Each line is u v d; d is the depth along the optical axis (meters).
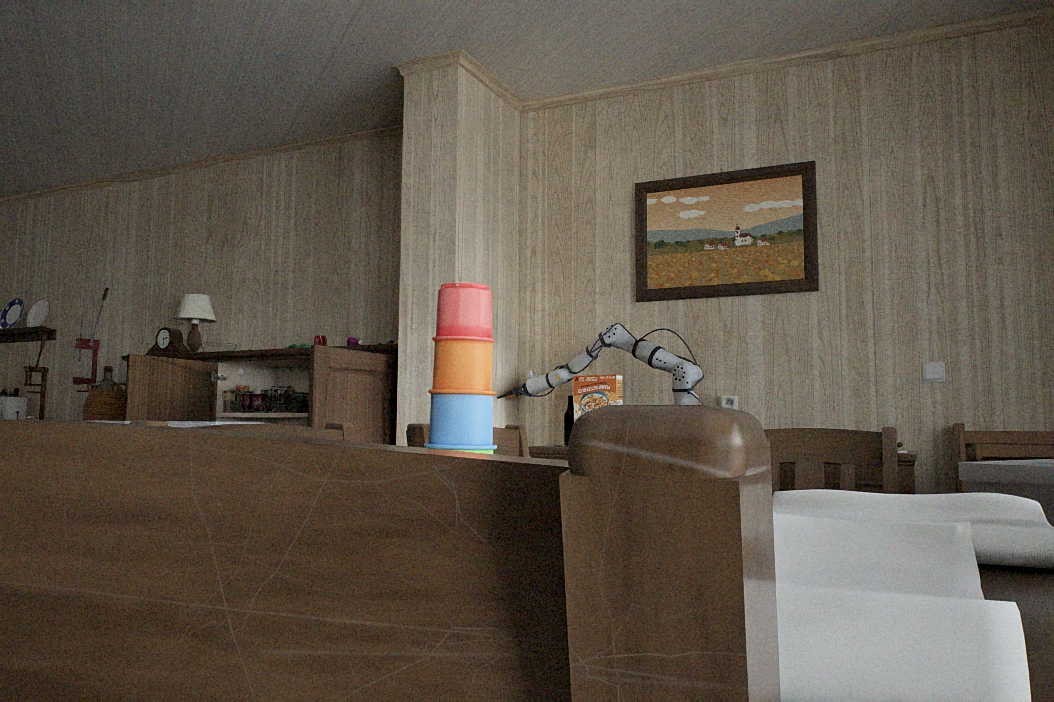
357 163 4.573
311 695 0.166
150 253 5.230
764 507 0.152
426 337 3.540
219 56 3.635
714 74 3.717
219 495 0.176
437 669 0.159
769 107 3.610
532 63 3.685
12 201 5.881
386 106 4.194
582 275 3.925
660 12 3.224
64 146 4.831
